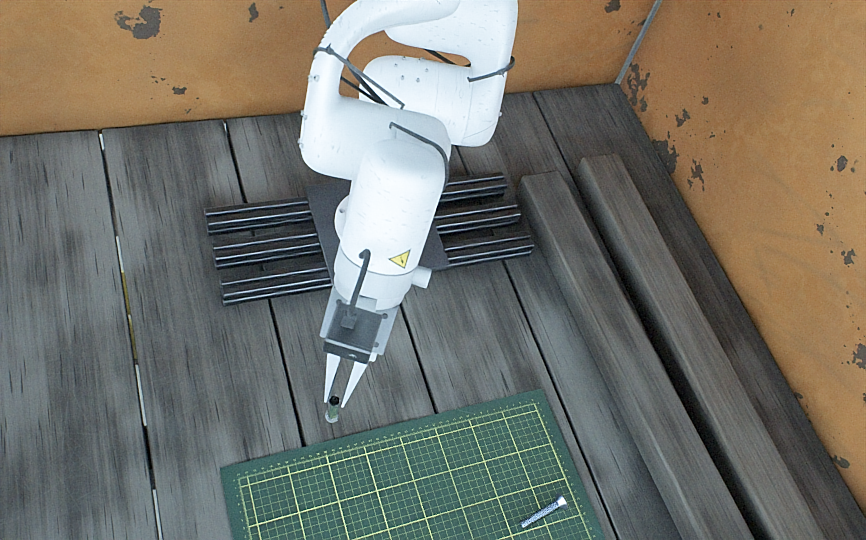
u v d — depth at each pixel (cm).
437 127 78.5
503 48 97.5
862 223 111.6
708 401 118.5
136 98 127.1
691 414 122.2
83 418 105.1
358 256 74.0
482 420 115.1
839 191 114.3
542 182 134.8
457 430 113.6
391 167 70.2
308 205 126.2
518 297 128.5
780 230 125.6
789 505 112.2
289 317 118.1
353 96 140.7
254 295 117.5
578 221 131.8
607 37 148.1
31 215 119.0
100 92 124.2
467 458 111.7
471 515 107.6
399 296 78.1
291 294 119.8
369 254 71.6
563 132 149.1
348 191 127.7
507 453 113.2
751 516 113.2
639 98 154.0
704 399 118.7
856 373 116.6
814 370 123.8
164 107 130.3
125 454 103.7
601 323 122.0
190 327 114.4
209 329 114.8
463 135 102.1
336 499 105.3
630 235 132.3
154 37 118.9
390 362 117.4
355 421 111.7
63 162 124.8
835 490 120.6
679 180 146.5
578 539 108.8
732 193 134.2
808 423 125.9
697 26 136.1
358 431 111.0
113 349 110.6
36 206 120.0
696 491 110.5
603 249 136.3
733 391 120.2
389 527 104.8
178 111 131.8
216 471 104.6
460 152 141.9
